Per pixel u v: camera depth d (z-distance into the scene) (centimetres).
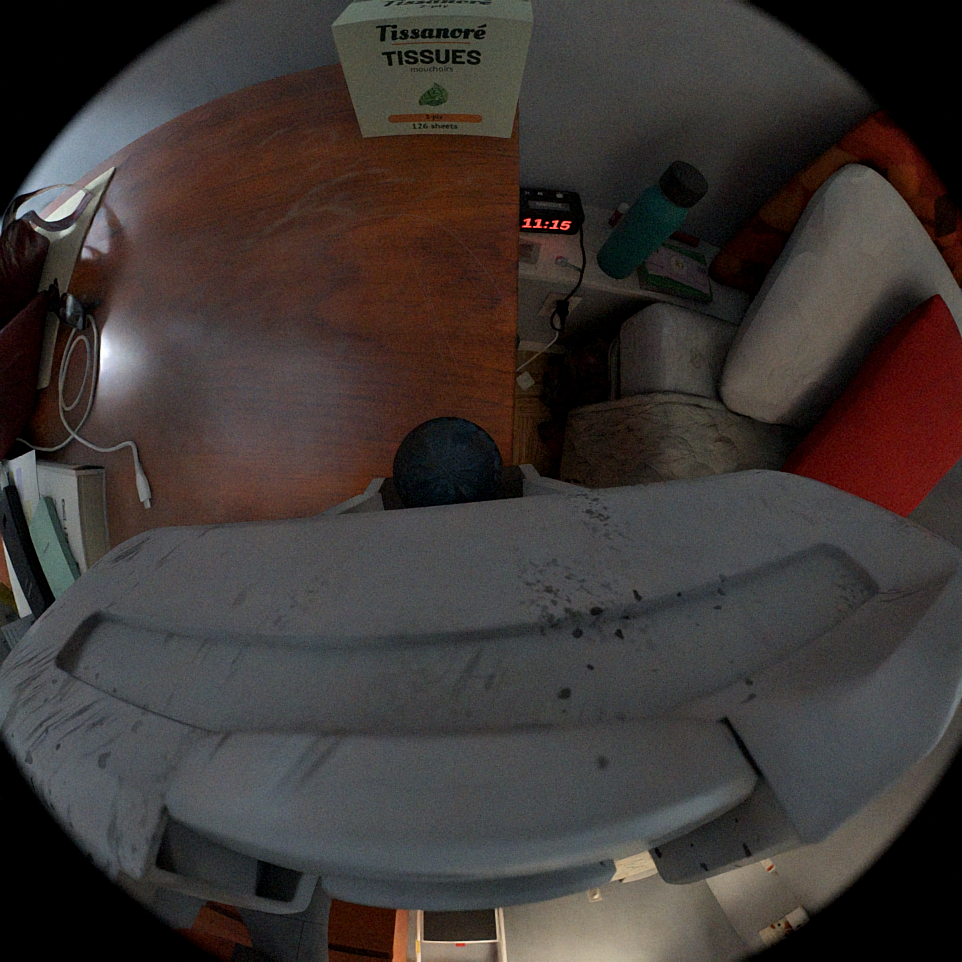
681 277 47.5
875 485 27.3
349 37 6.7
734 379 39.3
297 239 16.3
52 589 12.5
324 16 9.7
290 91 13.9
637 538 5.1
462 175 16.6
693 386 44.4
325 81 14.1
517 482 10.4
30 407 13.2
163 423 16.6
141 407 16.2
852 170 10.7
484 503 6.9
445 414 18.2
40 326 11.3
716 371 44.5
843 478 29.4
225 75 12.7
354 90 11.0
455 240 17.2
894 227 11.2
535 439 93.7
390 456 18.1
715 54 10.9
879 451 24.1
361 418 17.8
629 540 5.1
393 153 16.0
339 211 16.3
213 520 17.6
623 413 53.9
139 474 16.2
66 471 12.9
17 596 12.4
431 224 16.9
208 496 17.4
